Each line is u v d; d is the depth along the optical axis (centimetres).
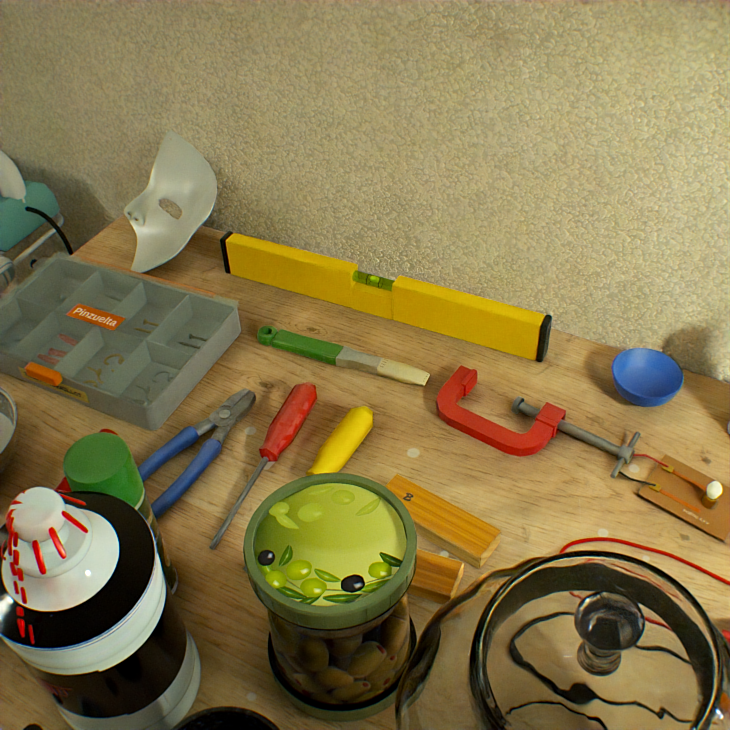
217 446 76.5
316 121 89.4
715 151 69.4
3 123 117.1
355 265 90.7
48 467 76.5
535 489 73.1
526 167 80.5
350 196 94.1
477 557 66.1
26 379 85.0
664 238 77.7
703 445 76.1
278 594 47.7
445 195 87.5
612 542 68.4
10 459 75.6
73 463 55.1
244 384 84.4
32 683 59.6
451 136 82.4
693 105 67.8
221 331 86.1
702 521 68.8
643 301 83.5
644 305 83.8
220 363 86.9
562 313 89.8
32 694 58.9
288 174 96.5
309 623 47.7
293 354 87.6
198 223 97.2
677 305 81.7
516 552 68.2
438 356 86.7
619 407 80.3
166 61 94.0
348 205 95.1
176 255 102.2
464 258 91.8
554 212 82.2
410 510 69.6
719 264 76.3
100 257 102.7
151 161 106.5
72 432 79.9
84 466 54.9
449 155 84.0
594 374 83.9
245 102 92.5
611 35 67.5
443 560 65.8
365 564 49.7
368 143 88.0
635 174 75.0
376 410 81.1
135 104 101.1
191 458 77.1
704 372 85.1
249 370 86.0
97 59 99.2
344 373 85.2
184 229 100.5
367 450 77.3
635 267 81.4
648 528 69.3
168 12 89.1
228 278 98.1
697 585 64.6
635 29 66.1
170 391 79.9
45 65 104.5
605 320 87.5
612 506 71.3
